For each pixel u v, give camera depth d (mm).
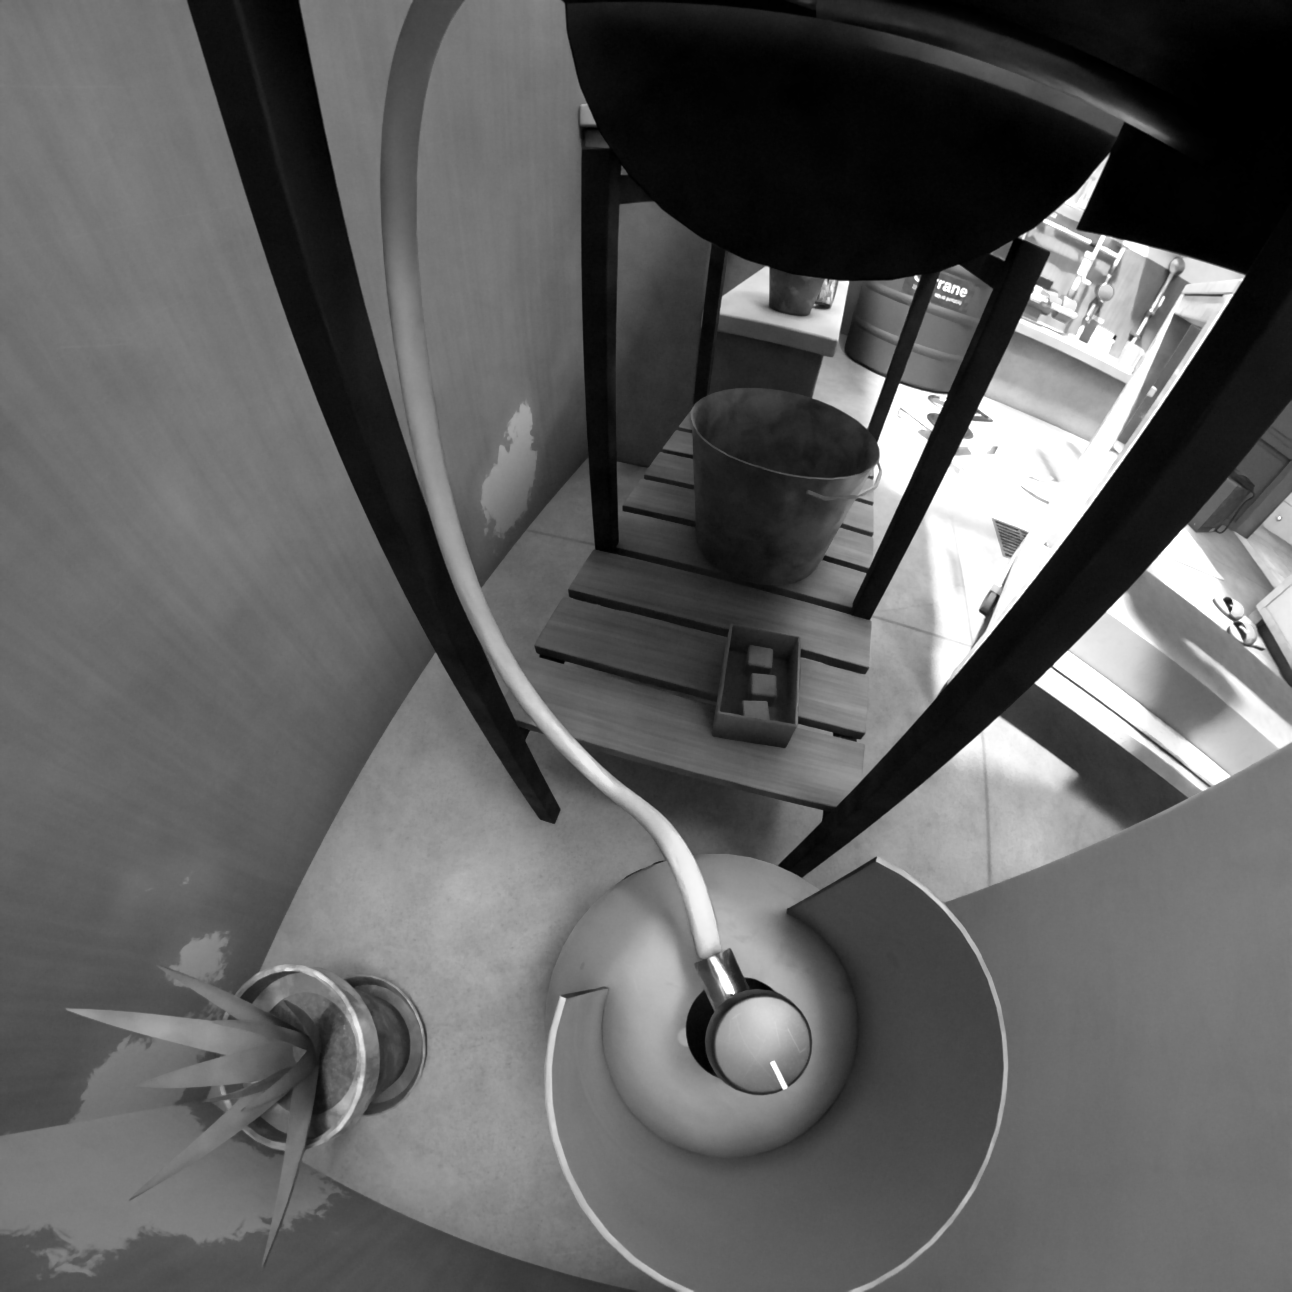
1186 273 1456
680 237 709
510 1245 324
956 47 102
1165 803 808
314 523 435
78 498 185
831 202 248
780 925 279
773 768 456
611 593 552
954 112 184
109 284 152
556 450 978
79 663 210
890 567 520
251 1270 160
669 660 510
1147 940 183
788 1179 167
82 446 177
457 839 594
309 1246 213
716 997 211
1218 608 1342
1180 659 577
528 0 315
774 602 583
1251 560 1764
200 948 339
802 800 443
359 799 592
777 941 270
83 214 117
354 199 303
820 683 523
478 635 261
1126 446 429
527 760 485
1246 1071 108
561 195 608
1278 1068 97
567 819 641
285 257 107
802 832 684
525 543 940
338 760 563
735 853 652
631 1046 224
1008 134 185
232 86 59
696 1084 213
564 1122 115
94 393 173
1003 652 208
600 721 456
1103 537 148
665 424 1049
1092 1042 189
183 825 324
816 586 612
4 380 116
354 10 182
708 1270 95
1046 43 90
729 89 197
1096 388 1838
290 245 103
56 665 192
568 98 488
